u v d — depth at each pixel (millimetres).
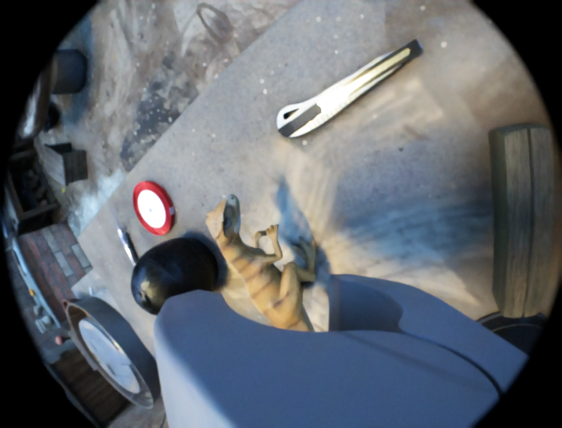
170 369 52
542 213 143
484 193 186
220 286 352
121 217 402
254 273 208
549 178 135
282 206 267
